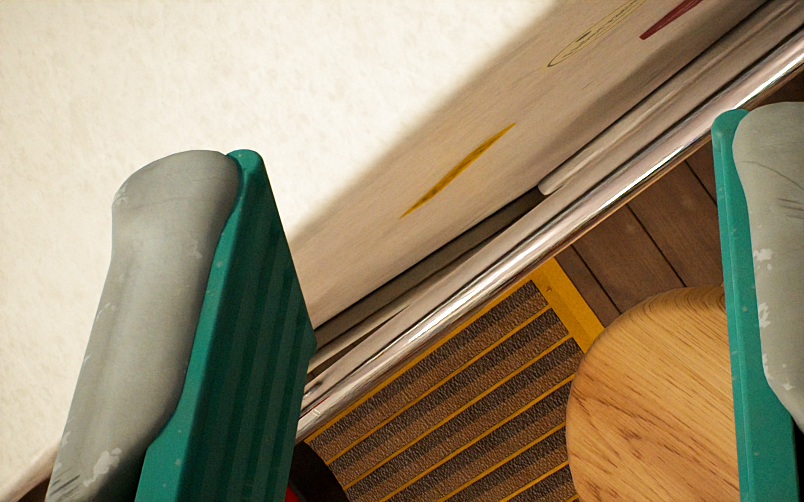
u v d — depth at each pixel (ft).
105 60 1.957
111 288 0.568
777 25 2.100
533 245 2.439
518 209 5.997
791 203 0.540
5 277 2.226
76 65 1.989
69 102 2.021
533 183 5.878
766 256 0.528
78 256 2.119
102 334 0.555
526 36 1.631
